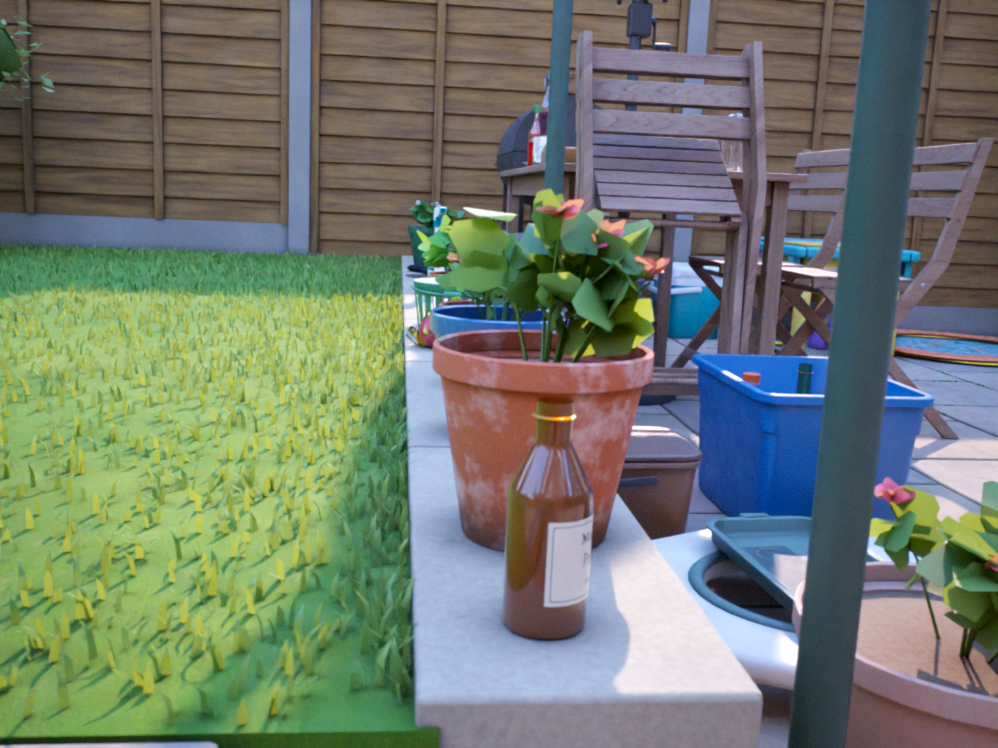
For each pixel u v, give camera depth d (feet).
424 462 3.686
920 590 3.336
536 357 3.176
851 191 2.210
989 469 8.095
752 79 7.668
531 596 2.222
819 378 7.195
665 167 7.875
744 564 4.699
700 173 7.878
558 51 6.684
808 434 5.782
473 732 1.990
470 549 2.802
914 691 2.526
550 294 2.728
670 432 6.019
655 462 5.475
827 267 13.790
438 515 3.086
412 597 2.505
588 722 2.013
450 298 6.406
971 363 13.643
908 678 2.535
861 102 2.174
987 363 13.622
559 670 2.106
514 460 2.677
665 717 2.029
